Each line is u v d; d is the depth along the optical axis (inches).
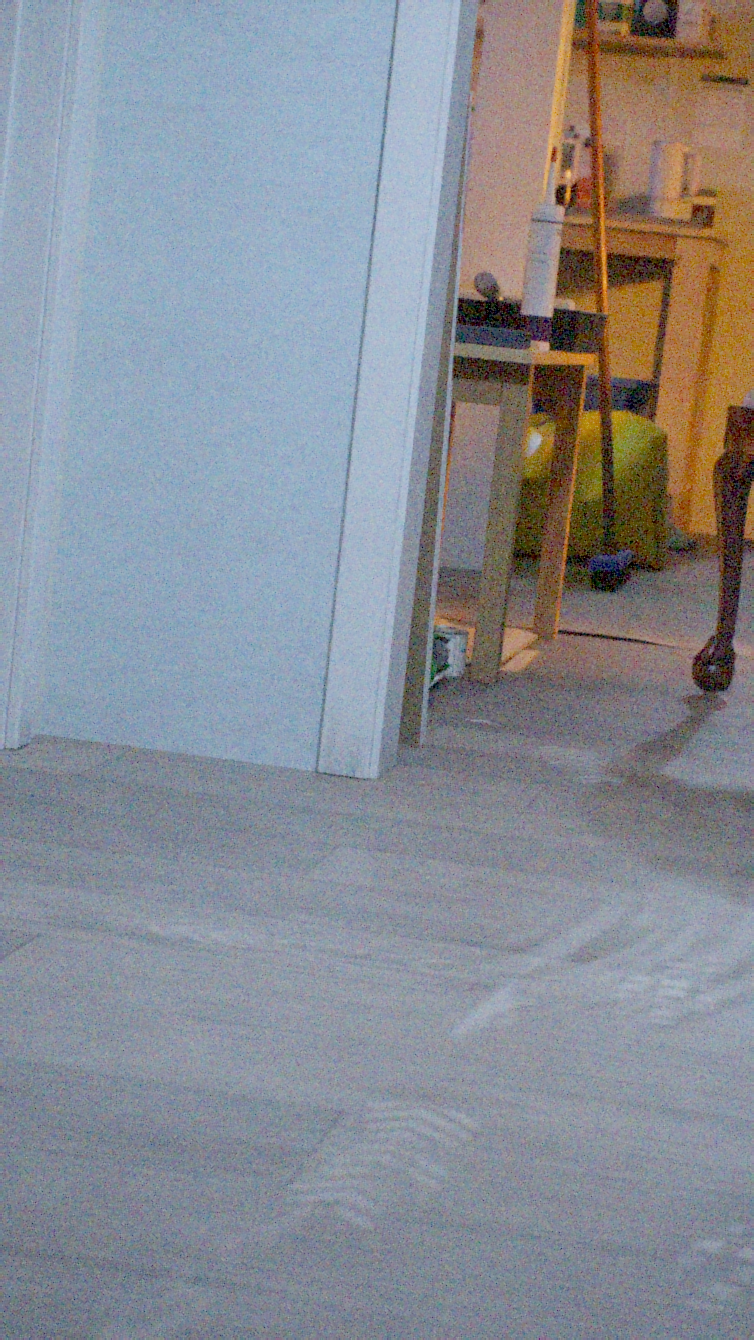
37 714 127.01
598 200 230.71
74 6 118.79
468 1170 69.17
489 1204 66.69
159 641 126.30
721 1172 71.29
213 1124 70.71
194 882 99.31
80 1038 77.36
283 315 123.81
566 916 100.34
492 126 228.97
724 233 307.01
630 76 307.11
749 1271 63.87
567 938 96.74
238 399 124.55
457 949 93.23
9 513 121.20
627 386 291.68
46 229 119.65
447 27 120.77
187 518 125.50
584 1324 59.32
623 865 111.16
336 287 123.27
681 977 92.67
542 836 115.58
